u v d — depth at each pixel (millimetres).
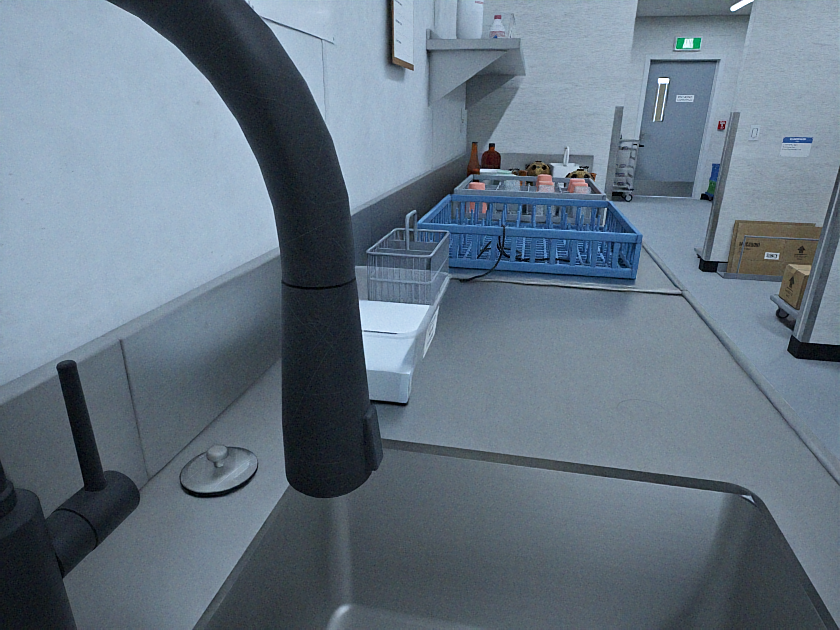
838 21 3841
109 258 468
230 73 166
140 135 493
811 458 557
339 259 186
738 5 6971
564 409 644
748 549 513
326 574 630
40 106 391
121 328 475
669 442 581
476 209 1599
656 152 8744
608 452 562
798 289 3264
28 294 394
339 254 185
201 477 503
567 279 1160
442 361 765
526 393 680
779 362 2900
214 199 617
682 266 4763
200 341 571
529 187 2103
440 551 617
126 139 476
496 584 616
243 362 665
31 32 380
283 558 505
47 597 301
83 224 438
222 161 627
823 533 456
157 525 454
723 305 3778
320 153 175
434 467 581
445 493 589
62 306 424
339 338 193
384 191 1340
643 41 8162
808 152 4151
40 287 403
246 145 677
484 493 579
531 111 2791
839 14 3827
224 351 619
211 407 602
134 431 482
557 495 562
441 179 2039
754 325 3418
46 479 393
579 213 1542
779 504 490
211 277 624
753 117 4147
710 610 564
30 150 386
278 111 168
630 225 1229
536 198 1621
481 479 574
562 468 550
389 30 1268
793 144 4153
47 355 414
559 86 2726
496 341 835
